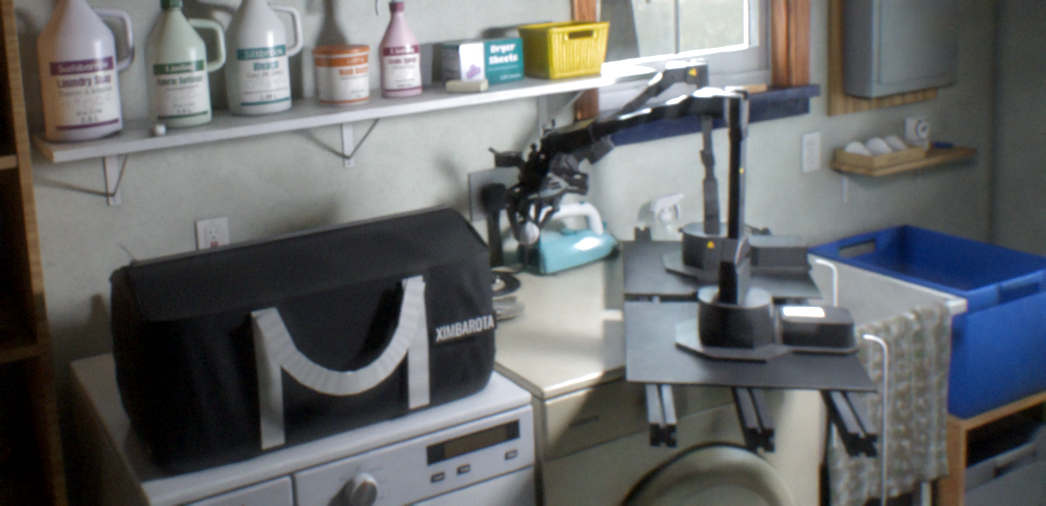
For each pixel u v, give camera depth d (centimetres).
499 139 252.4
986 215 336.9
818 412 213.4
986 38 327.7
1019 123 326.3
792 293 207.7
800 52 290.5
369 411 170.6
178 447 157.6
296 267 169.4
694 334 187.7
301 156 230.3
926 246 309.3
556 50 231.1
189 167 219.4
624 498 194.0
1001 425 294.5
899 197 317.7
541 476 185.2
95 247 212.5
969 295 256.5
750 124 287.8
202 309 157.8
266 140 226.3
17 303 195.6
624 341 200.8
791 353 178.3
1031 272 281.6
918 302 253.1
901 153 295.3
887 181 314.6
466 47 226.8
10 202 187.4
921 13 296.6
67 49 187.6
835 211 306.1
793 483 212.4
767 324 180.5
